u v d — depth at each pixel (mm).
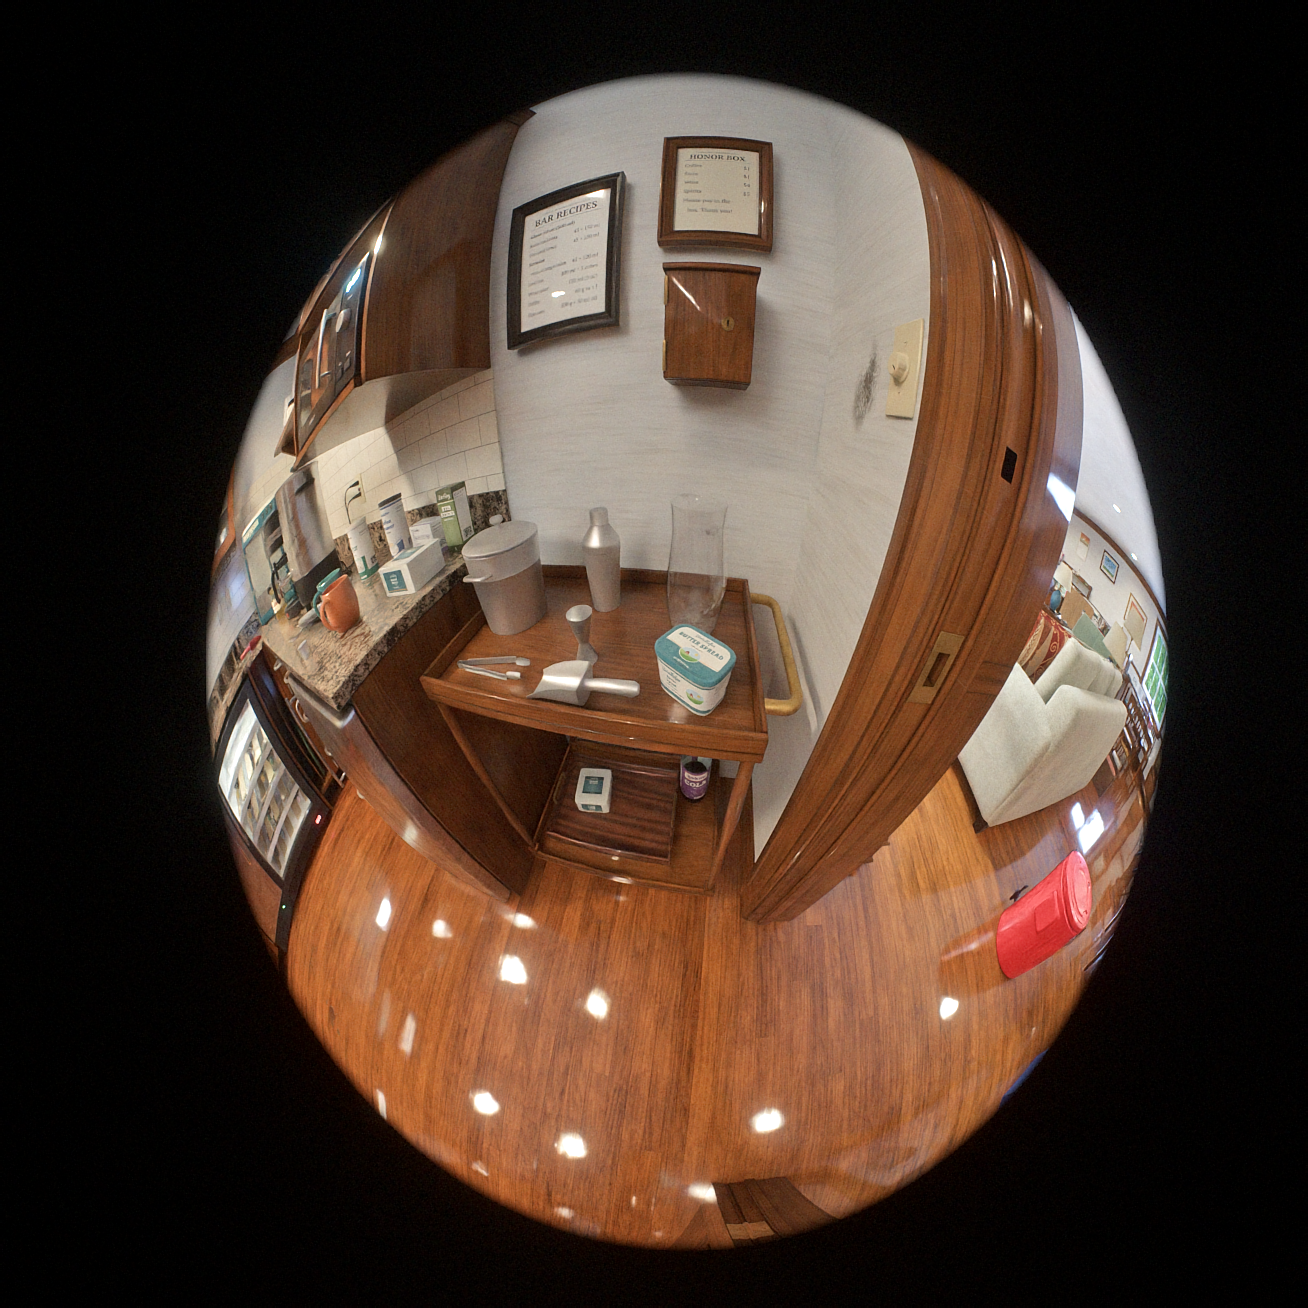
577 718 408
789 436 566
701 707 439
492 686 470
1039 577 162
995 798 851
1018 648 210
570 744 1166
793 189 230
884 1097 322
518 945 722
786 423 551
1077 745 506
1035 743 653
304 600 394
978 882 786
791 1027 594
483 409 553
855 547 407
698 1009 654
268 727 363
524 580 543
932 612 221
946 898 789
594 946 770
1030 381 77
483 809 681
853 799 380
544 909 828
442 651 483
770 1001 662
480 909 772
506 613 547
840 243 279
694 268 325
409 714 439
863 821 393
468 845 604
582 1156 245
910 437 246
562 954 734
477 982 590
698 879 861
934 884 846
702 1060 539
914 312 176
